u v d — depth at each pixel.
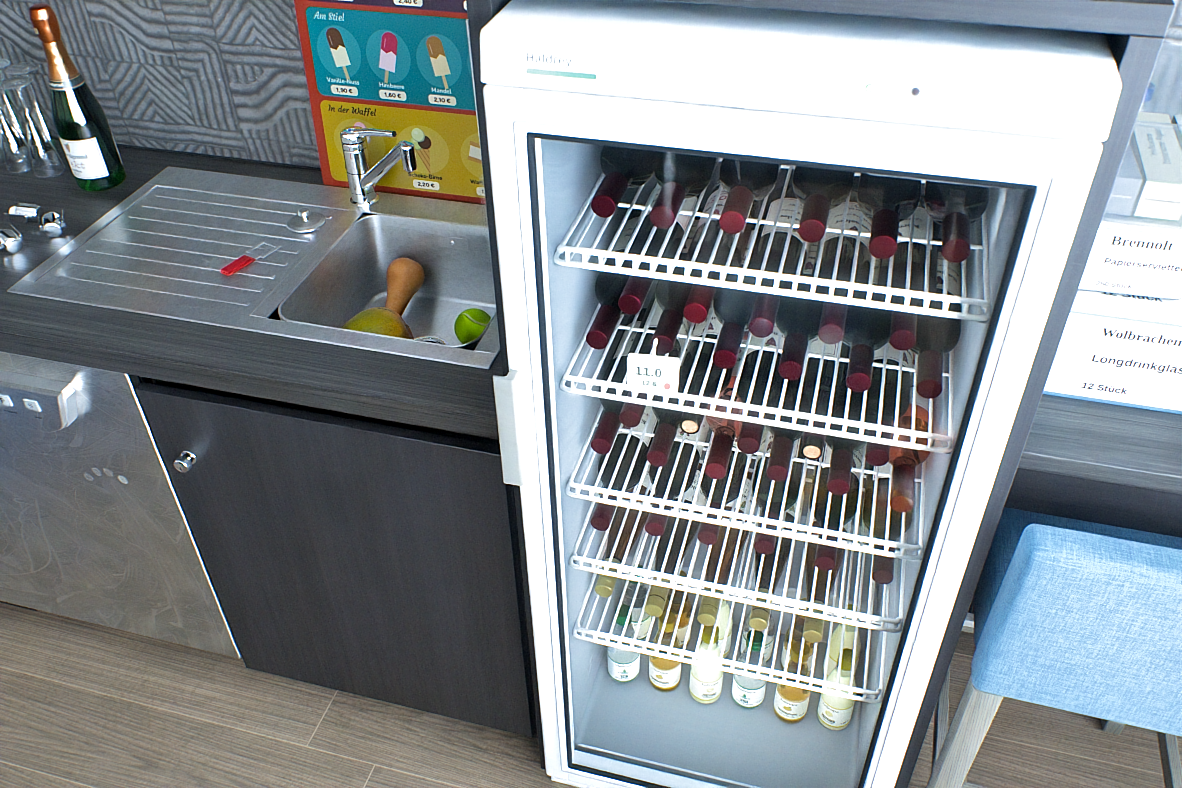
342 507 1.594
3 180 1.927
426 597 1.685
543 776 1.925
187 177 1.912
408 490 1.523
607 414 1.495
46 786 1.929
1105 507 1.281
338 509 1.600
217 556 1.782
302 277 1.632
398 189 1.849
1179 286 1.249
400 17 1.663
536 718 1.828
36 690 2.097
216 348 1.493
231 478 1.627
